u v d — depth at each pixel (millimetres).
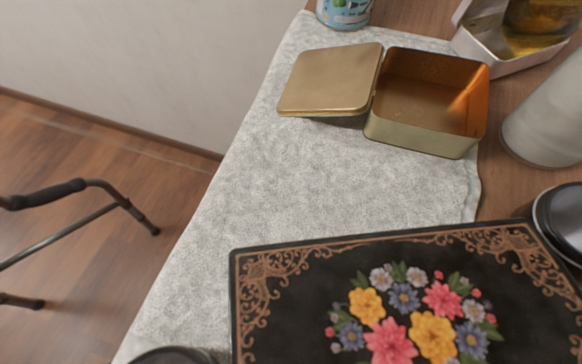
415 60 408
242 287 228
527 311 224
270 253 244
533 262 242
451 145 350
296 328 215
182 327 282
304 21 482
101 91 1351
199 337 279
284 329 214
